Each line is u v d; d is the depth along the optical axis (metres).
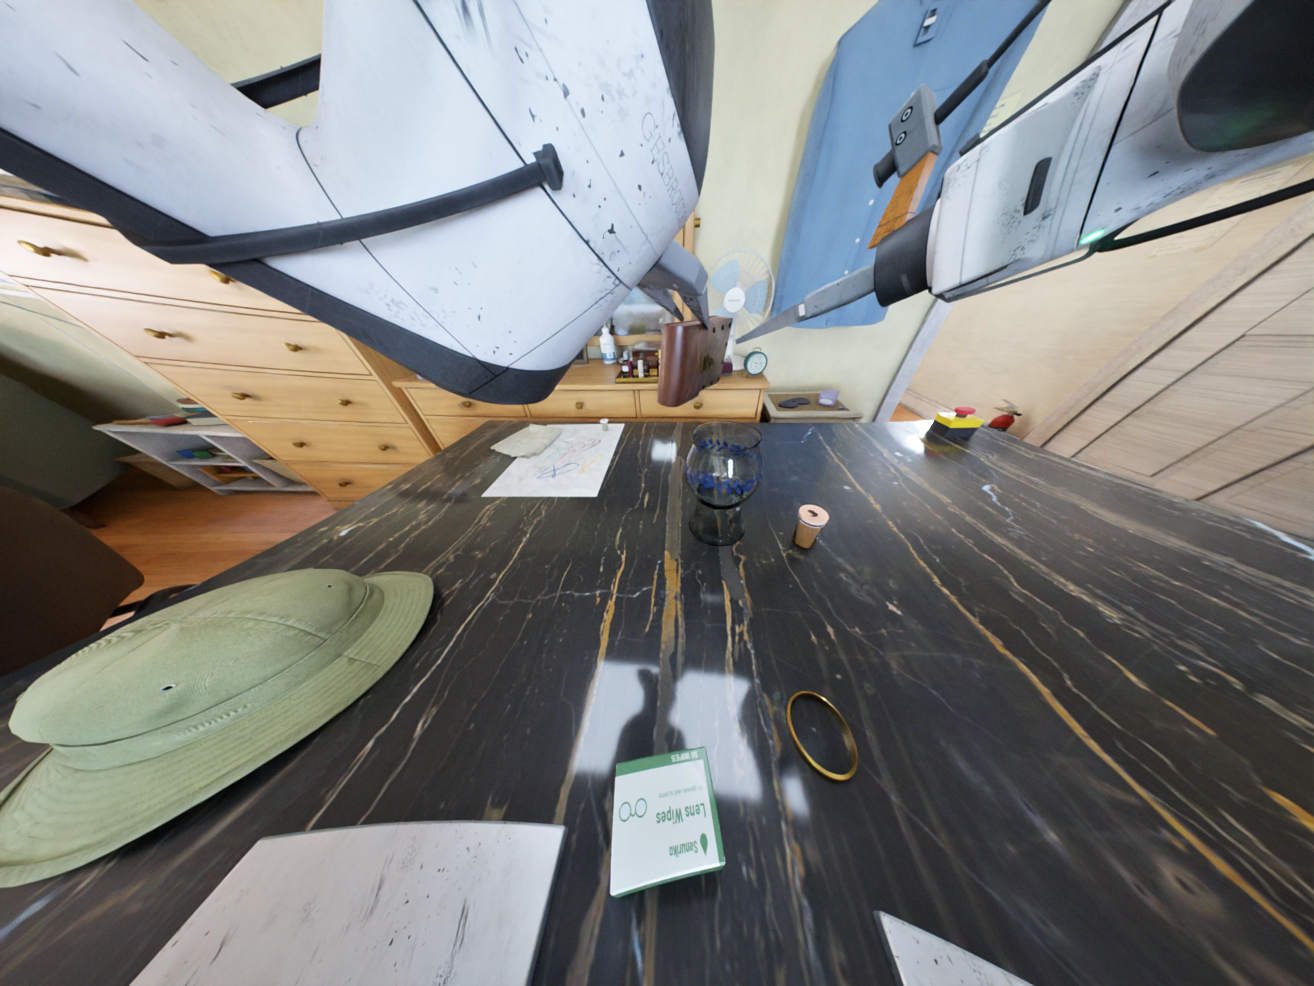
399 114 0.093
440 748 0.365
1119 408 1.507
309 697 0.400
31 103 0.082
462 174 0.095
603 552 0.589
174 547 1.689
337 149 0.102
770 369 1.567
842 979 0.265
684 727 0.361
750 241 1.270
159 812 0.353
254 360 1.325
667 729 0.360
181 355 1.352
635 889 0.271
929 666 0.413
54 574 0.691
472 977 0.262
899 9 0.935
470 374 0.133
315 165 0.105
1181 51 0.148
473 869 0.292
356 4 0.090
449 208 0.094
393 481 0.840
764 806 0.316
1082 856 0.316
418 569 0.578
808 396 1.510
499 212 0.099
